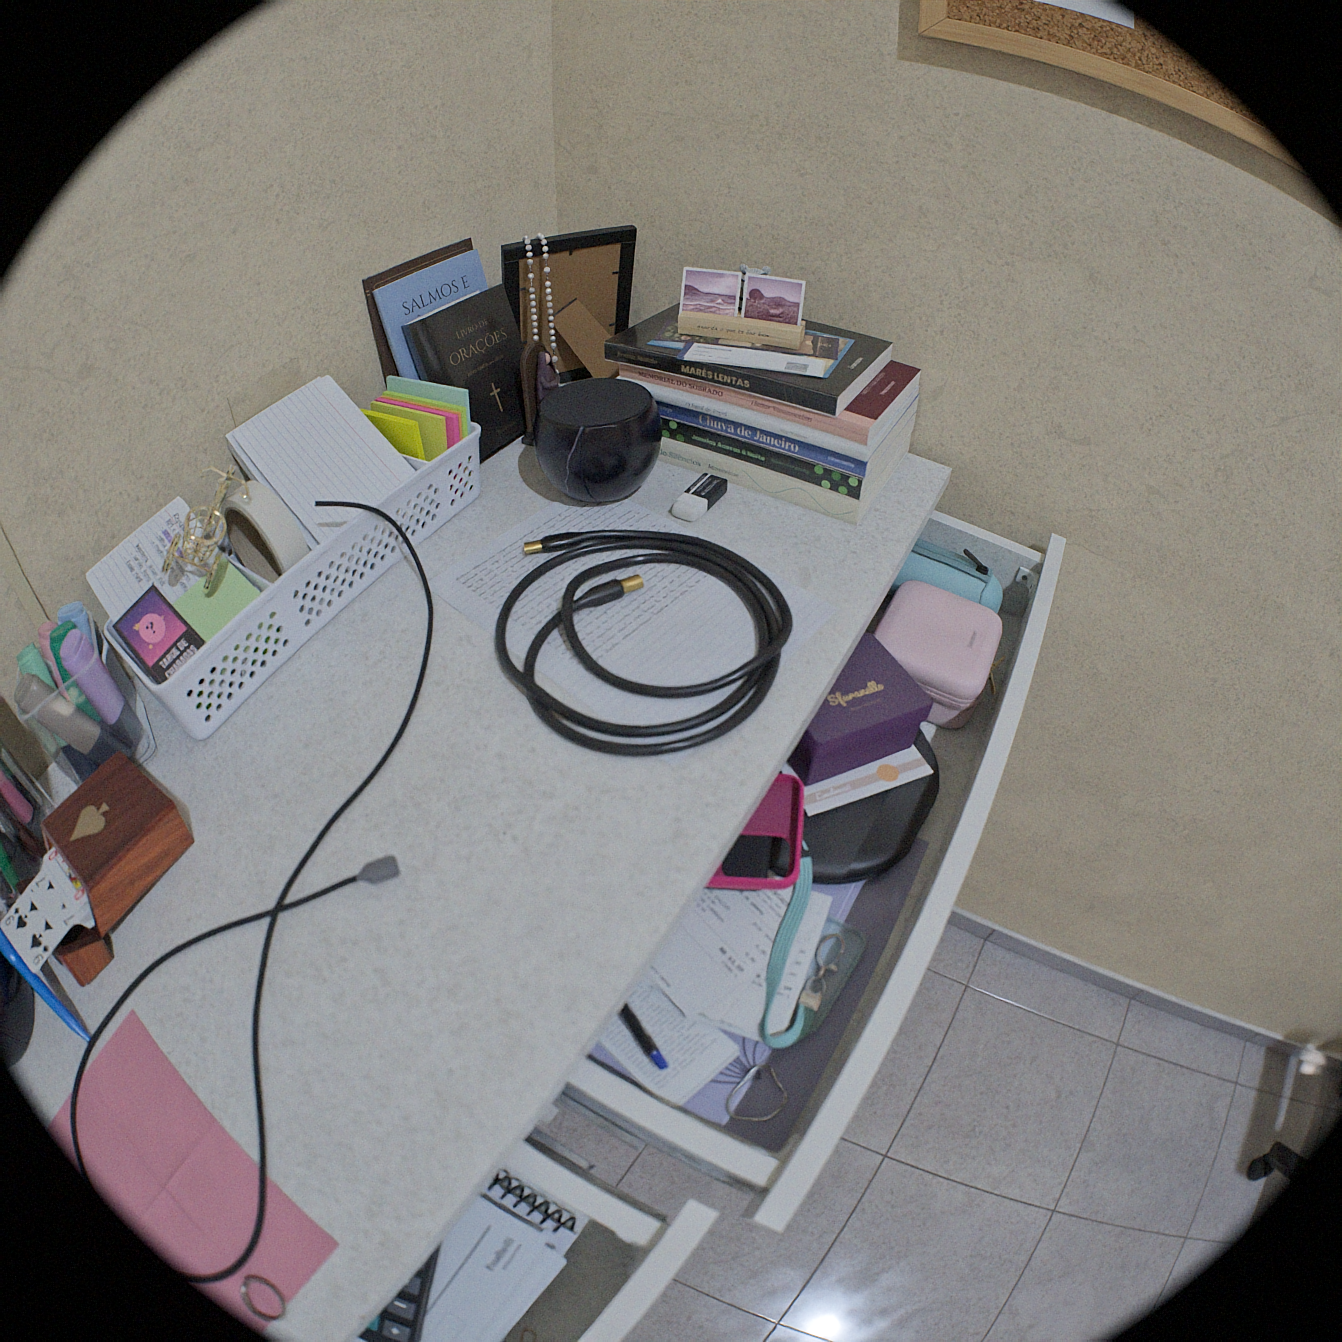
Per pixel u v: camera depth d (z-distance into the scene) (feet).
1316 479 1.344
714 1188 2.678
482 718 1.377
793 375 1.685
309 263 1.451
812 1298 2.239
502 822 1.221
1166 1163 2.436
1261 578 1.641
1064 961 3.287
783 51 1.404
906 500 1.907
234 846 1.146
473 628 1.546
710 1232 2.515
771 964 1.307
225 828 1.170
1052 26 0.959
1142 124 1.054
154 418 1.259
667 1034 1.234
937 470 2.028
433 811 1.230
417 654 1.492
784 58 1.421
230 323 1.334
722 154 1.740
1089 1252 2.173
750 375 1.693
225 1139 0.758
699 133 1.717
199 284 1.193
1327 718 1.700
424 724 1.364
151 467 1.309
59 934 0.830
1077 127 1.171
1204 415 1.487
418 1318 0.730
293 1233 0.671
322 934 1.048
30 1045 0.747
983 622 1.798
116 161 0.783
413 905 1.102
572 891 1.137
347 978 1.000
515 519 1.819
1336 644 1.553
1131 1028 3.063
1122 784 2.439
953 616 1.810
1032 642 1.653
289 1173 0.747
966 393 1.896
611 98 1.734
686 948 1.333
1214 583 1.762
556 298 2.068
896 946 1.358
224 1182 0.702
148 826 1.020
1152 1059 2.907
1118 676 2.181
